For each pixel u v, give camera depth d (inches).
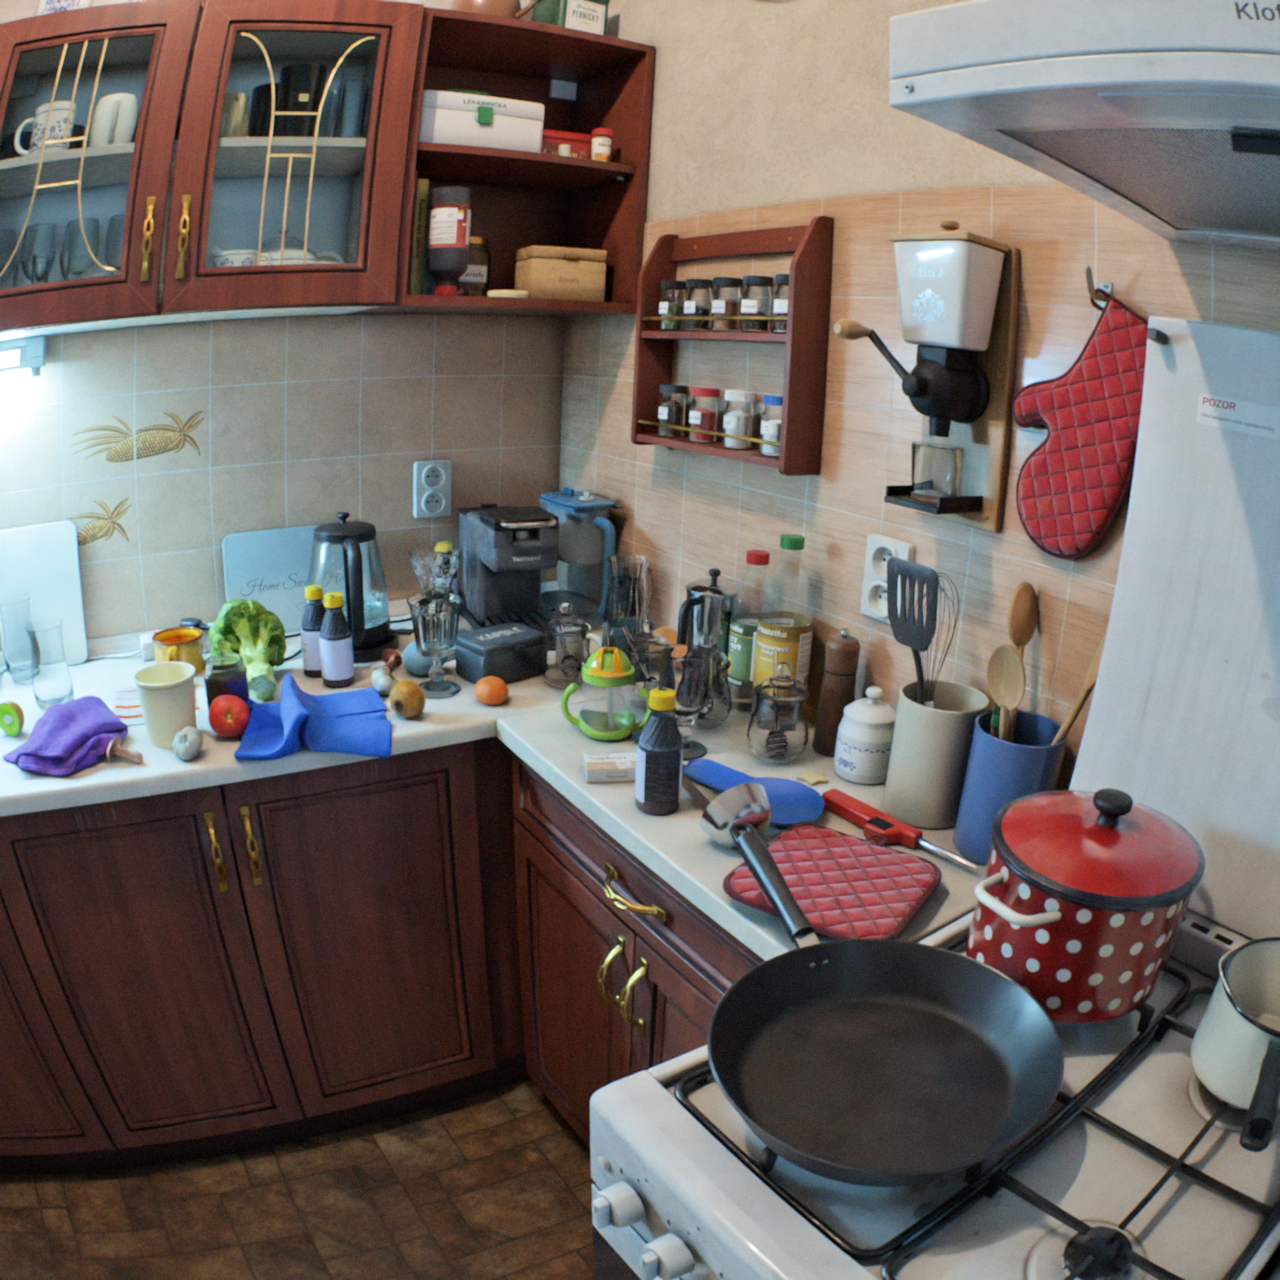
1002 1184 18.58
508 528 60.12
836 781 46.23
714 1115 23.33
